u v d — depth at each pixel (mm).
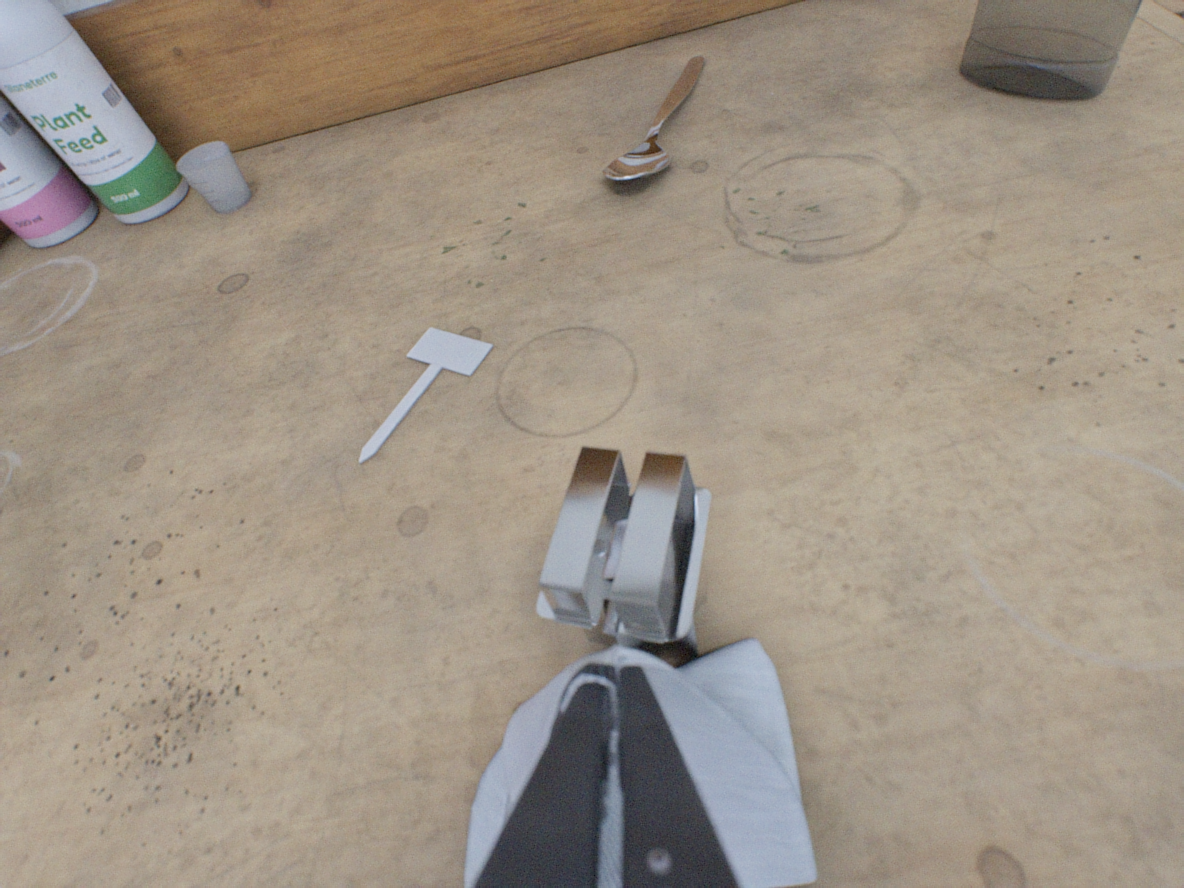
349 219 509
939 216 382
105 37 533
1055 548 259
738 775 209
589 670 137
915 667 244
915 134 432
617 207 449
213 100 580
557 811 99
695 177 452
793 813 204
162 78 562
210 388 421
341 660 292
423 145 555
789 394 329
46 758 292
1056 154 394
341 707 279
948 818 216
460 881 233
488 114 565
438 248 463
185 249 532
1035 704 230
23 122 538
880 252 375
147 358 454
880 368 327
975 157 407
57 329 499
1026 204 374
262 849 252
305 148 596
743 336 358
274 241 512
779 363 342
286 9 532
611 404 348
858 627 257
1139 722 221
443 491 336
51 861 265
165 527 359
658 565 192
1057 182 380
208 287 492
